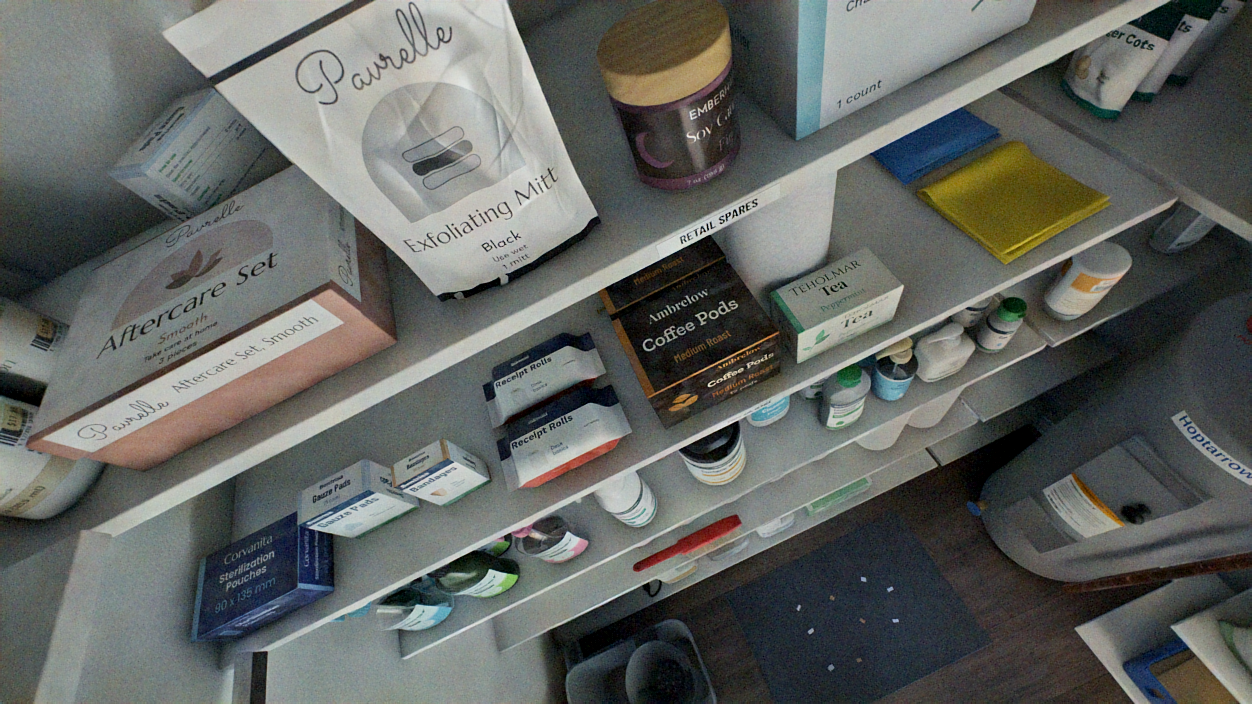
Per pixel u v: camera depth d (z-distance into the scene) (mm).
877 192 707
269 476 761
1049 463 1130
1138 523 844
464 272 321
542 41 498
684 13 285
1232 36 671
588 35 479
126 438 320
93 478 354
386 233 294
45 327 369
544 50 488
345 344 326
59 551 306
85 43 422
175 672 584
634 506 813
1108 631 1224
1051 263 597
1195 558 972
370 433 747
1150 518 853
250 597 598
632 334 578
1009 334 838
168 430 327
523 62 251
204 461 338
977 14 306
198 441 345
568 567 920
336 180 256
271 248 327
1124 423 879
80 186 498
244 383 320
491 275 332
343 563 651
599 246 334
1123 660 1192
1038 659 1336
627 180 359
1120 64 615
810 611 1527
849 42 288
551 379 635
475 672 1116
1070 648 1329
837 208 712
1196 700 1118
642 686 1388
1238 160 585
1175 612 1208
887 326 604
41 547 341
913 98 322
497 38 237
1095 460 908
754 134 346
